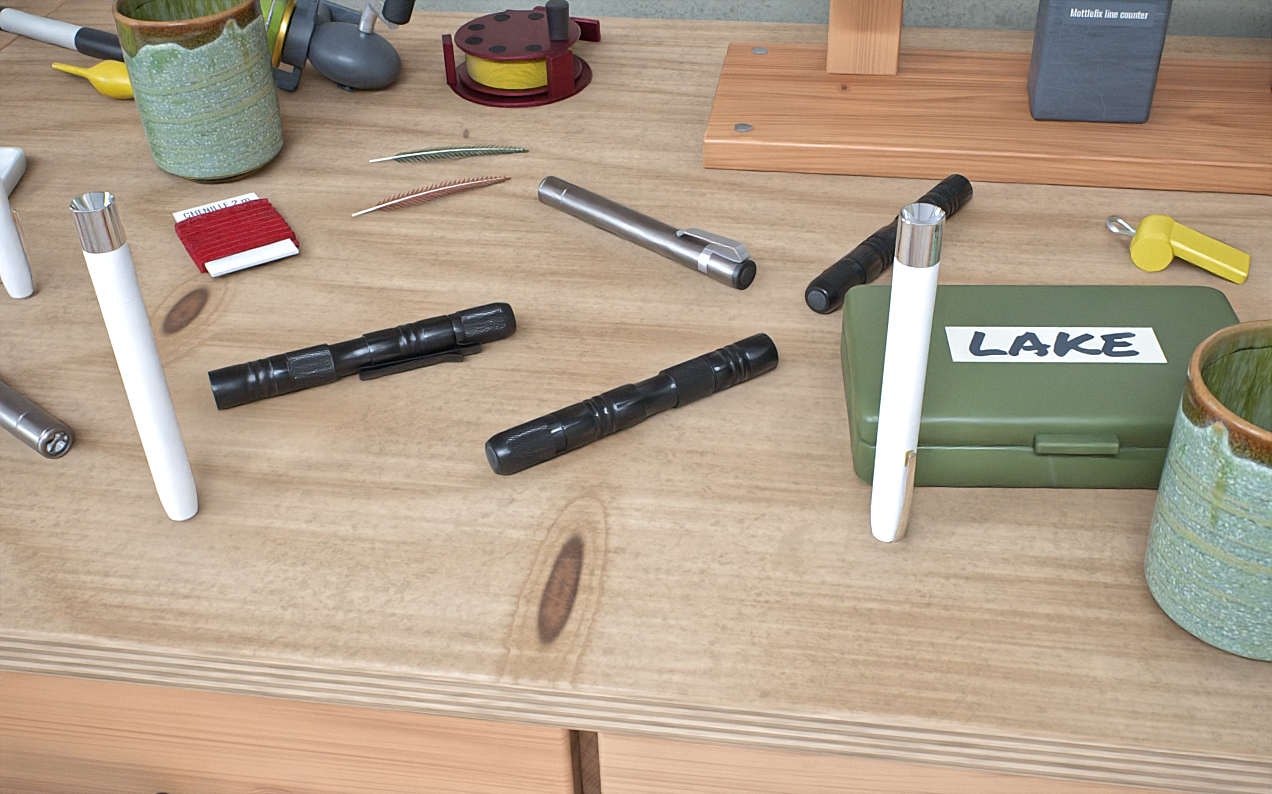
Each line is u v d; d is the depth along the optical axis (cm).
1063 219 68.7
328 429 56.2
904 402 45.9
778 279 64.8
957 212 69.5
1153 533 45.7
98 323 63.1
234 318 63.1
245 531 51.3
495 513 51.8
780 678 44.9
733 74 79.5
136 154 77.0
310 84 84.2
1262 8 87.0
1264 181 69.6
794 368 58.9
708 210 70.3
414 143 77.3
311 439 55.7
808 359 59.4
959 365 52.8
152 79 69.3
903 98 76.3
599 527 51.0
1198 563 43.3
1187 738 42.6
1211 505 42.0
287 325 62.6
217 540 50.9
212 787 52.9
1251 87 76.4
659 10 93.0
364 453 54.9
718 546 50.1
